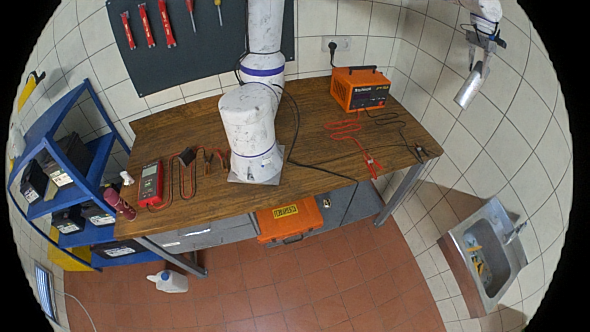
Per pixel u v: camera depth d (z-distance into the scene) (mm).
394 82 1183
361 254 1405
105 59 615
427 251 1194
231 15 700
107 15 471
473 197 784
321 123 949
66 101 512
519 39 289
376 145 857
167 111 936
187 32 693
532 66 285
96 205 830
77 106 687
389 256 1376
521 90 399
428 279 1190
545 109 290
